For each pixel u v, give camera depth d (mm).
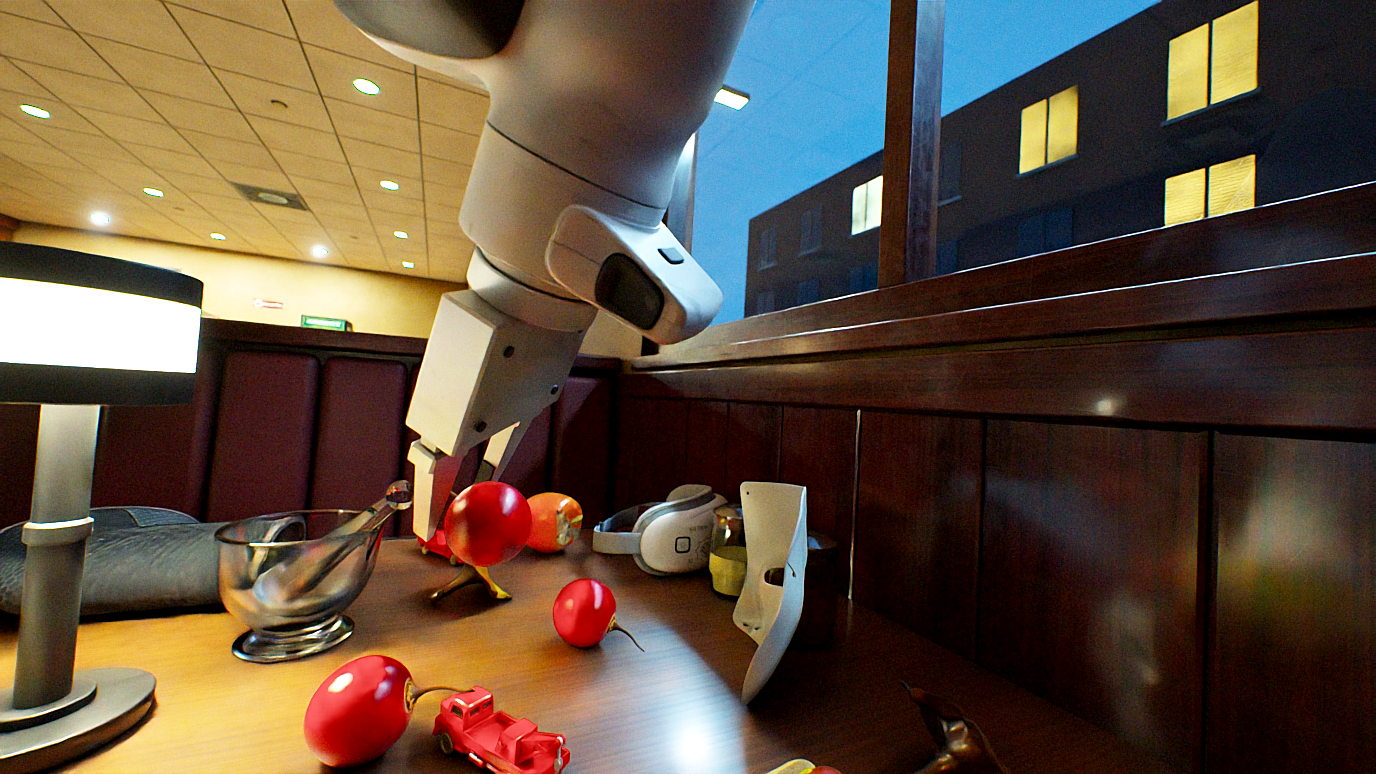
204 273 7926
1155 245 361
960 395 446
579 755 290
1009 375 409
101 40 3057
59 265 249
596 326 1553
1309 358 269
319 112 3735
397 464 1087
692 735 313
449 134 3947
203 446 949
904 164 573
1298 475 274
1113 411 345
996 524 417
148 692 299
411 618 447
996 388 418
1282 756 272
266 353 1003
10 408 841
